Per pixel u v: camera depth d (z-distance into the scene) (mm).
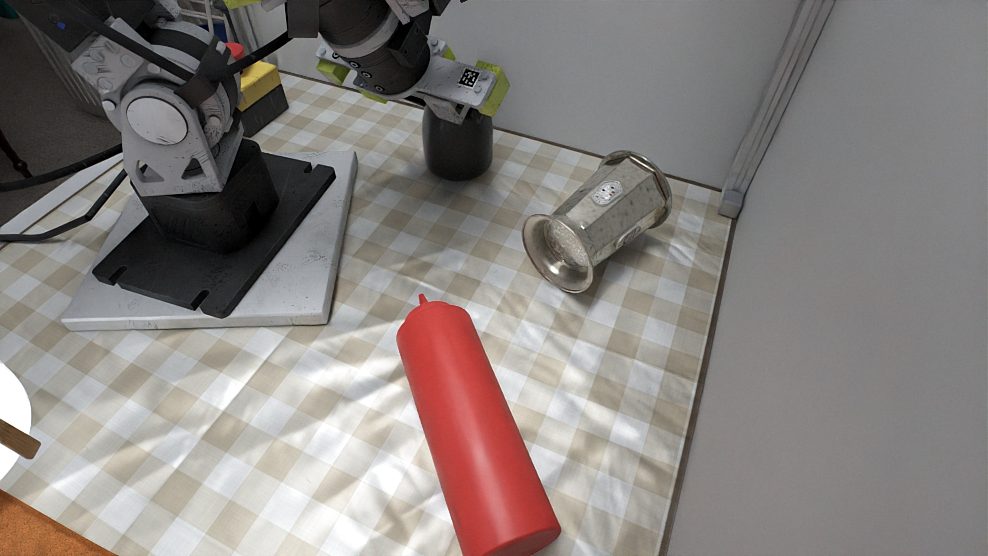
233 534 311
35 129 1890
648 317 424
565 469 342
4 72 2169
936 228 134
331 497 327
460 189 521
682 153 520
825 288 203
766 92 428
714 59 445
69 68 1788
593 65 494
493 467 287
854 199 203
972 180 123
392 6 317
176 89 330
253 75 554
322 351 397
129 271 411
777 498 178
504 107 569
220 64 353
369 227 484
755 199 435
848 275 184
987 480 87
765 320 276
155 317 394
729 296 405
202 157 363
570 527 319
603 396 378
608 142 547
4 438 299
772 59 426
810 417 175
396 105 617
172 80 330
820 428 164
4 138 1582
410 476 337
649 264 462
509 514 271
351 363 390
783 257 283
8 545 297
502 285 442
